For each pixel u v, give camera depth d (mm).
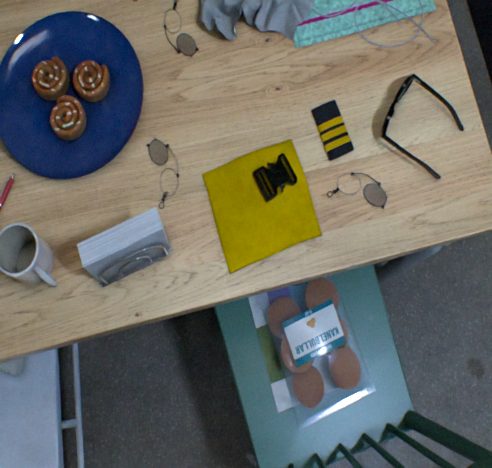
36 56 1088
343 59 1117
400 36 1132
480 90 1942
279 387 1257
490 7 2015
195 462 1647
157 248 978
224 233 1027
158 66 1102
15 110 1060
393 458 1054
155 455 1648
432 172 1050
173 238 1026
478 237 1824
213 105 1087
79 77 1051
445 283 1787
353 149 1069
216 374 1705
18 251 1003
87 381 1690
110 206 1036
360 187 1051
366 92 1102
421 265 1798
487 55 1971
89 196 1039
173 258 1018
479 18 2003
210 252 1022
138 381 1694
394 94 1103
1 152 1054
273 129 1079
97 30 1097
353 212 1046
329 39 1126
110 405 1676
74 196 1039
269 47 1118
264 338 1280
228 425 1673
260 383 1259
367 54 1121
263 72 1106
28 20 1117
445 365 1729
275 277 1015
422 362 1729
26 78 1079
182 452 1652
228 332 1283
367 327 1294
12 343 976
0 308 989
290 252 1026
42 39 1091
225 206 1039
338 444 1232
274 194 1034
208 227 1032
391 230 1040
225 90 1095
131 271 1006
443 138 1084
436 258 1804
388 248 1033
